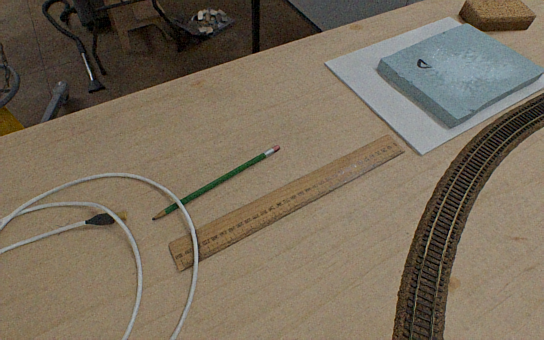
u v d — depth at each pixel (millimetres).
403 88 473
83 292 304
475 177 382
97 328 286
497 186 387
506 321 299
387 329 293
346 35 563
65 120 429
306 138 422
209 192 371
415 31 569
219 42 2297
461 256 335
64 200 360
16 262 318
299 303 304
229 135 422
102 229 341
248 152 406
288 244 338
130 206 358
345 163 397
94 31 1842
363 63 511
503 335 292
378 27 581
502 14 564
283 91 474
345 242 341
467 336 291
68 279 310
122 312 295
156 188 372
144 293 305
